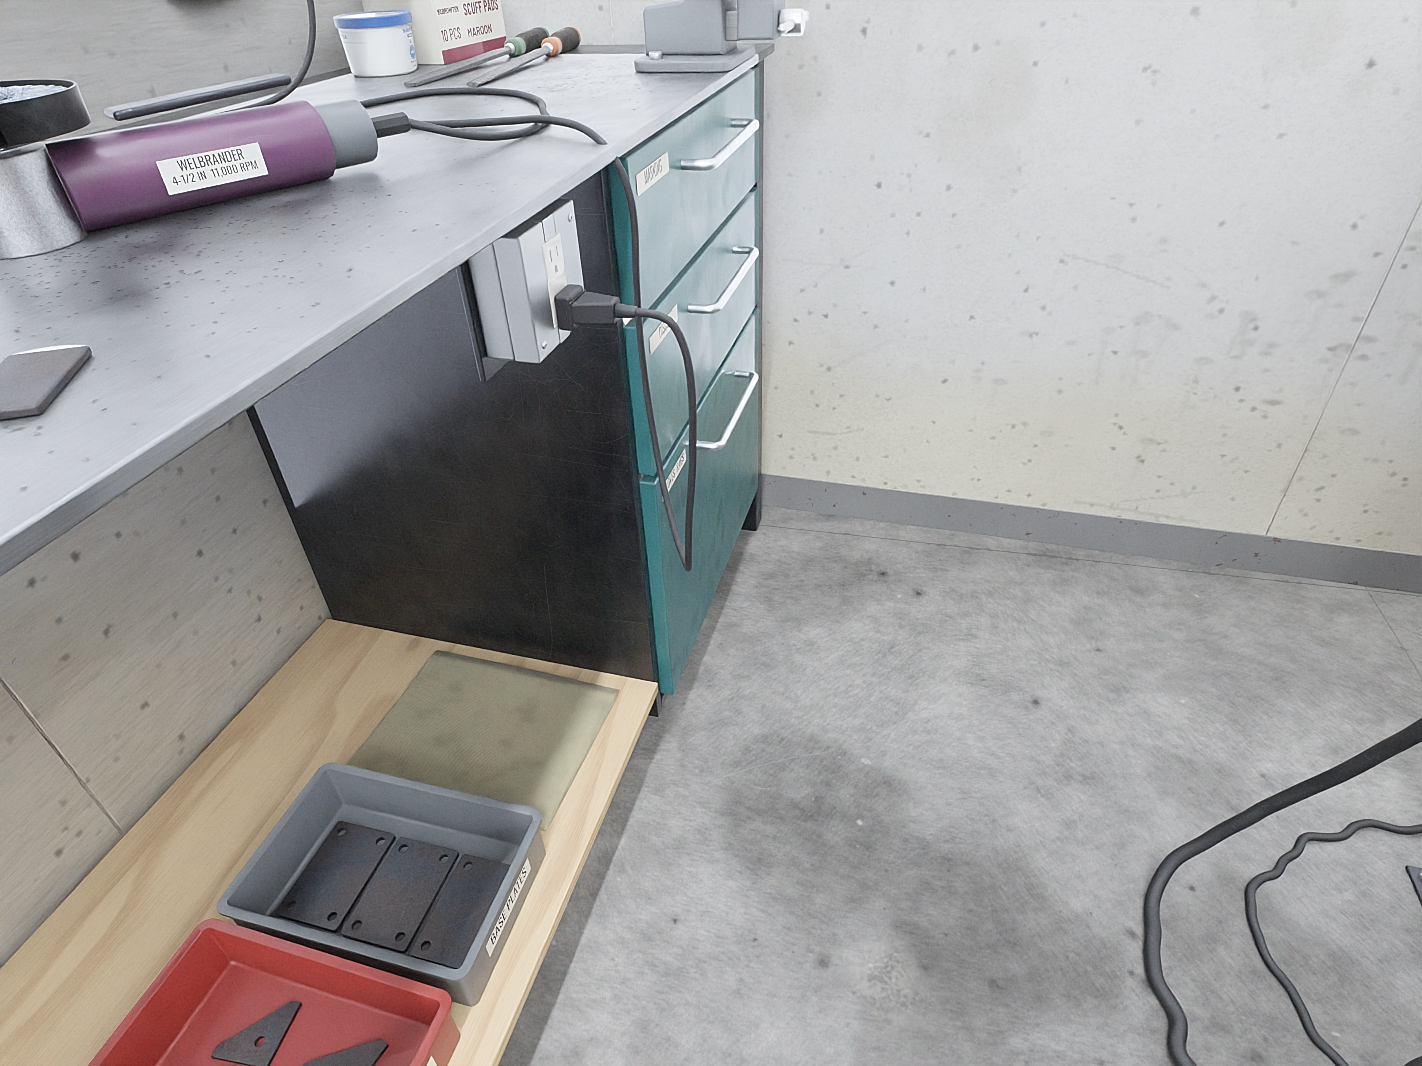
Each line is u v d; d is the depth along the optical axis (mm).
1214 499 1522
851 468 1703
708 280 1095
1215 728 1288
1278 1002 968
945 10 1202
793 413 1666
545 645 1197
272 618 1222
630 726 1113
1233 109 1175
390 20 1088
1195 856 1119
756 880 1116
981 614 1515
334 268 490
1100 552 1644
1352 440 1393
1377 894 1067
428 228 548
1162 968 1004
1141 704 1332
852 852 1143
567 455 975
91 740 968
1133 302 1363
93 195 545
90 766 971
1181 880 1092
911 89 1273
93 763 975
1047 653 1430
